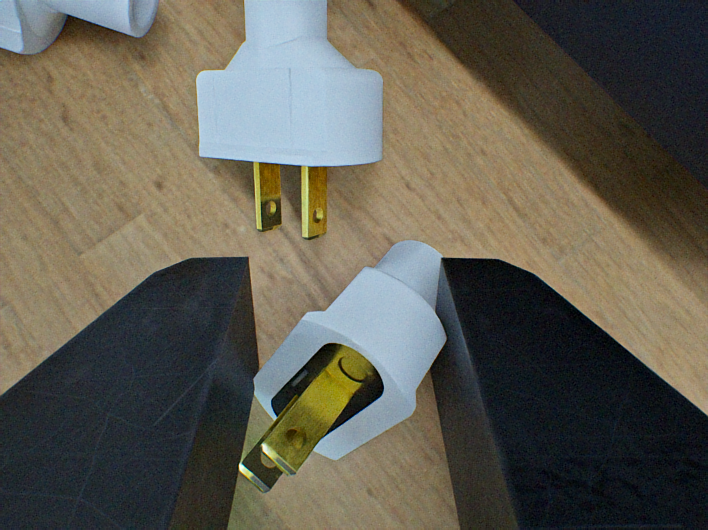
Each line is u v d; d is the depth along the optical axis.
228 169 0.127
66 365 0.074
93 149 0.124
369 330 0.082
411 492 0.115
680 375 0.128
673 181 0.139
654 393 0.070
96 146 0.124
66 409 0.067
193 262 0.096
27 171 0.121
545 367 0.074
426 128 0.135
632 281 0.132
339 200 0.128
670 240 0.135
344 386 0.089
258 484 0.089
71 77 0.127
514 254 0.130
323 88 0.093
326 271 0.124
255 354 0.106
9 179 0.120
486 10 0.144
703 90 0.090
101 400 0.068
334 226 0.126
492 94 0.139
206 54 0.132
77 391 0.070
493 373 0.073
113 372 0.073
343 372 0.087
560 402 0.069
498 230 0.131
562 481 0.059
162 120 0.127
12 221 0.118
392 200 0.129
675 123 0.101
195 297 0.087
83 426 0.065
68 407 0.067
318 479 0.114
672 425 0.066
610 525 0.055
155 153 0.125
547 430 0.065
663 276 0.133
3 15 0.113
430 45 0.140
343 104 0.095
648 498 0.057
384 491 0.115
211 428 0.071
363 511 0.114
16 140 0.123
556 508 0.056
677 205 0.138
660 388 0.071
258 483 0.089
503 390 0.070
